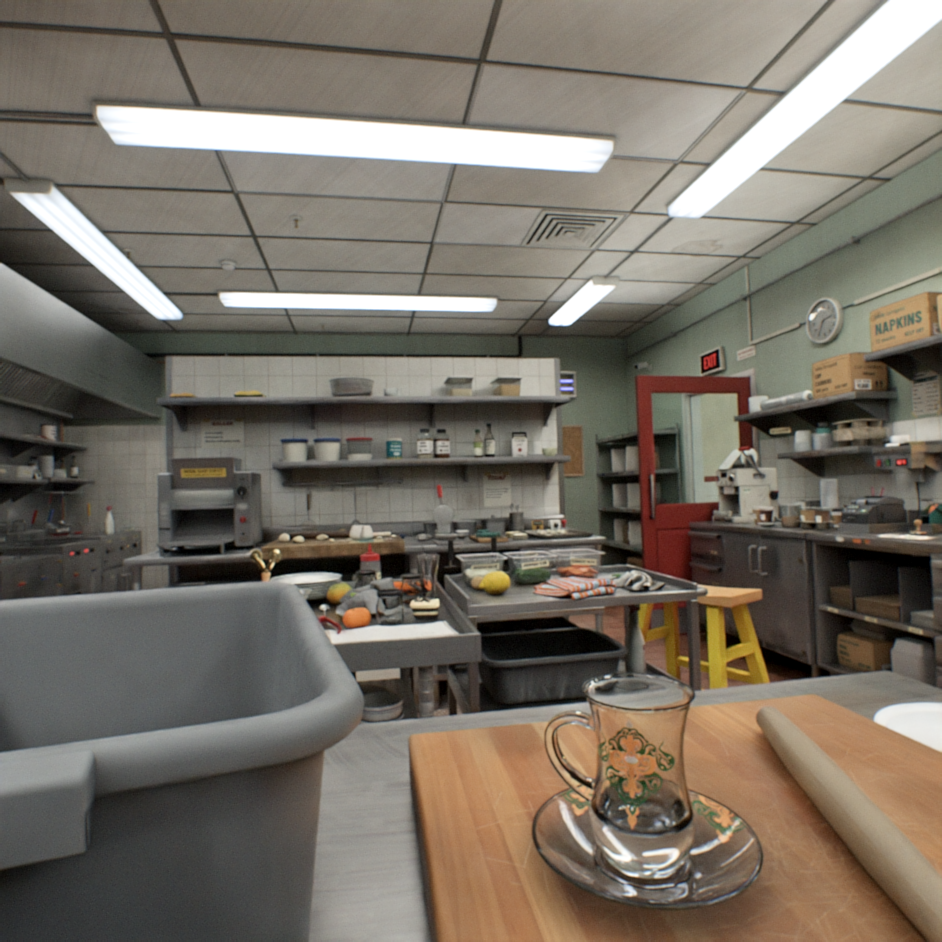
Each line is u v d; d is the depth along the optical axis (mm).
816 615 3298
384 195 3538
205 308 5534
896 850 318
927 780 444
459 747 537
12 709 603
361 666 1260
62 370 4181
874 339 3336
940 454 3242
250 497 3346
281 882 292
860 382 3506
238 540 3325
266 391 3866
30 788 220
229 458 3352
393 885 411
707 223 4049
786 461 4470
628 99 2712
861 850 336
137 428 6227
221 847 277
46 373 3964
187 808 270
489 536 3400
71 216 3489
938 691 742
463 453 4075
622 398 7173
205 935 276
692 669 1843
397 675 3239
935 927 271
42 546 4559
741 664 3878
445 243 4253
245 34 2248
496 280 5056
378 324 6266
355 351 6646
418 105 2714
